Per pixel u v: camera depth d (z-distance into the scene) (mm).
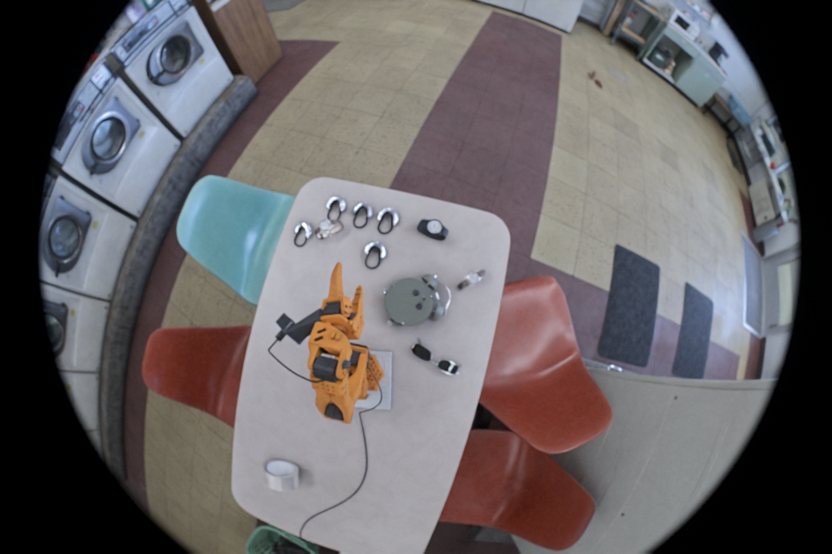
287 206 1014
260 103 1799
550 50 2107
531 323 920
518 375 863
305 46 2046
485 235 697
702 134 1996
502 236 697
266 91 1843
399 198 723
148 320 1260
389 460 528
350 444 537
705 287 1401
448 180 1580
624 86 2039
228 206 801
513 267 1435
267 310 628
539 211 1536
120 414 928
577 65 2060
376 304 642
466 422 561
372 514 471
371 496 491
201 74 1262
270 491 470
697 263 1462
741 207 1703
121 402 976
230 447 1070
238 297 1352
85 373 685
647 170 1692
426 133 1682
